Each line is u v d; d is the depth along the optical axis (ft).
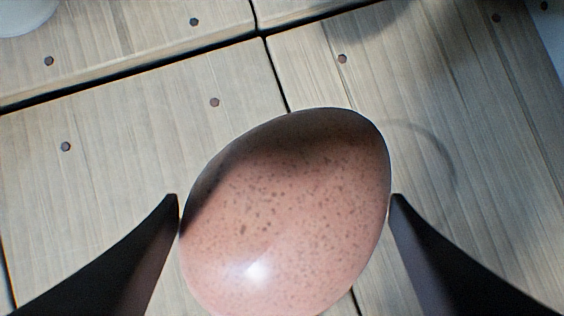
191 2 1.013
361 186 0.406
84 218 0.926
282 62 0.992
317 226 0.378
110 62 0.987
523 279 0.921
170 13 1.008
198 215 0.404
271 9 1.014
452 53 1.004
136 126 0.961
